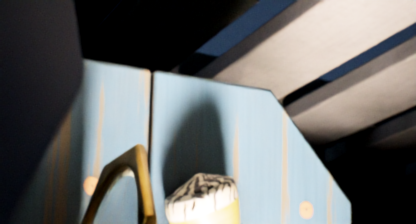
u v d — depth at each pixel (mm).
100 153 557
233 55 1024
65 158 548
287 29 918
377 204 1486
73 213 544
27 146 59
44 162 543
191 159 580
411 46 968
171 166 574
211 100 593
